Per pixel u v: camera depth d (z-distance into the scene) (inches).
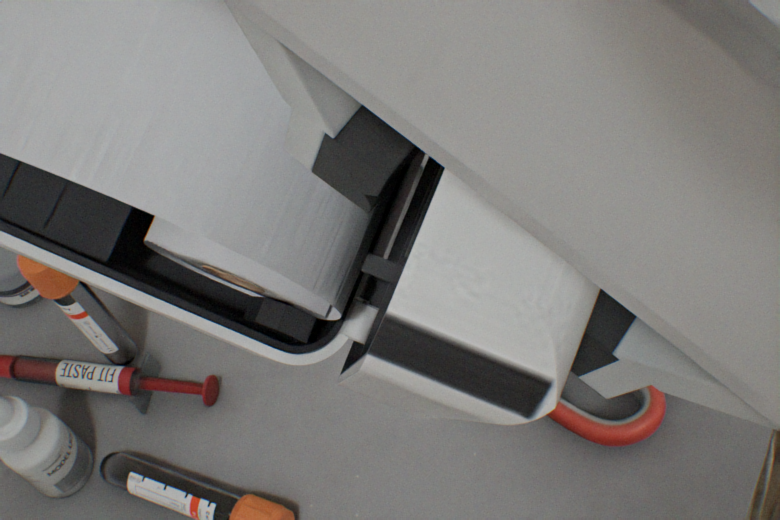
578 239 3.32
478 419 4.72
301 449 15.12
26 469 14.43
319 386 15.63
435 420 14.97
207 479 15.14
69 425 16.08
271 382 15.82
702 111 2.44
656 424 13.87
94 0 6.44
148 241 8.56
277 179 6.54
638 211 2.97
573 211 3.20
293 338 8.60
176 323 16.75
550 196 3.22
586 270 3.52
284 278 7.81
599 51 2.50
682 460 13.93
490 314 4.29
